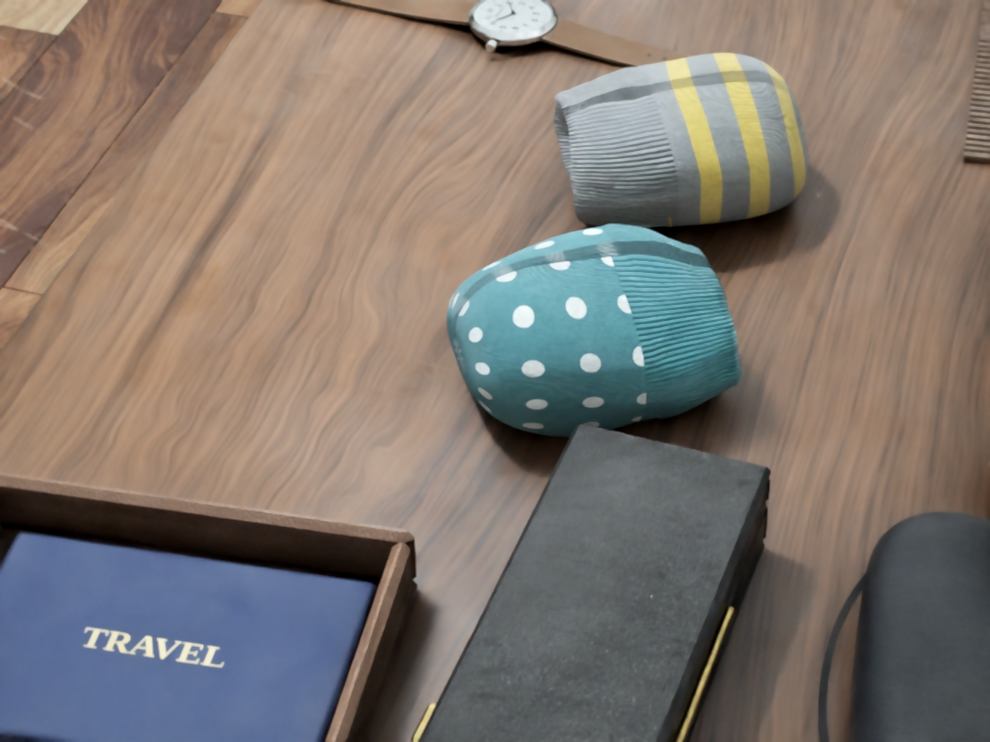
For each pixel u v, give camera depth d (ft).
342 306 2.916
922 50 3.336
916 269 2.954
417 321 2.892
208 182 3.121
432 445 2.719
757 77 2.958
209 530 2.532
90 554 2.504
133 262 2.992
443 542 2.597
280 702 2.341
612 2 3.447
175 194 3.102
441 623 2.504
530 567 2.392
